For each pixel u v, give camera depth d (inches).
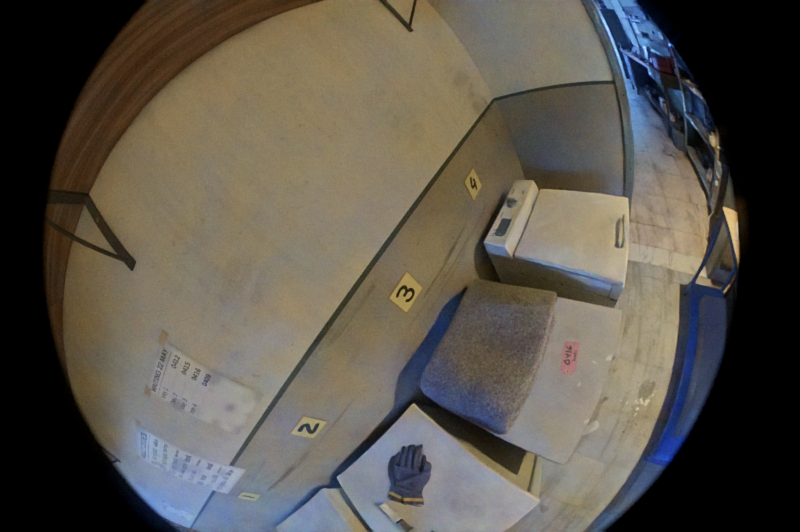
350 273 20.90
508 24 17.85
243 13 6.80
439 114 25.12
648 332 21.35
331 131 17.44
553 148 33.46
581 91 19.48
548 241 24.94
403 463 17.67
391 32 18.42
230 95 11.22
